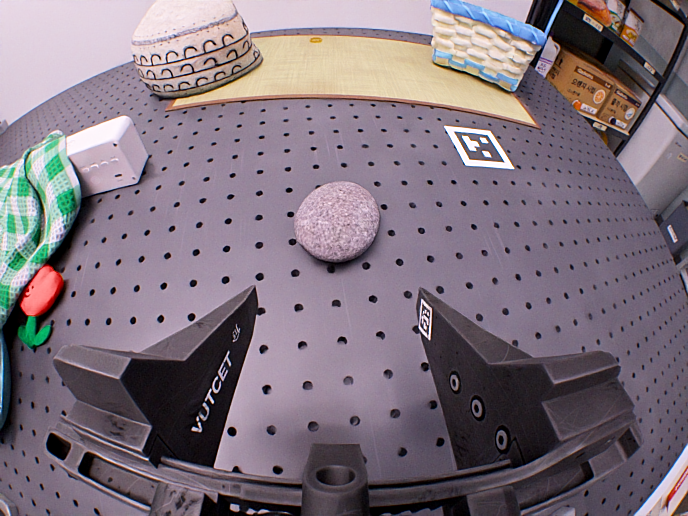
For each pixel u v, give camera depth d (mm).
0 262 164
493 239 234
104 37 334
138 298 188
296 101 312
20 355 145
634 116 869
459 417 85
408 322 196
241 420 157
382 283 208
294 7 415
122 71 388
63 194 183
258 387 169
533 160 299
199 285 198
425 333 113
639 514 93
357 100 320
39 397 133
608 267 232
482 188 263
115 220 220
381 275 211
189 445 68
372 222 199
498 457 61
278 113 298
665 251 260
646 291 222
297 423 160
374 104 318
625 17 544
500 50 308
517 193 266
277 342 184
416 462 151
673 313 209
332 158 266
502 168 282
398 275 212
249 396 165
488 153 292
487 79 368
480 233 236
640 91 762
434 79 366
